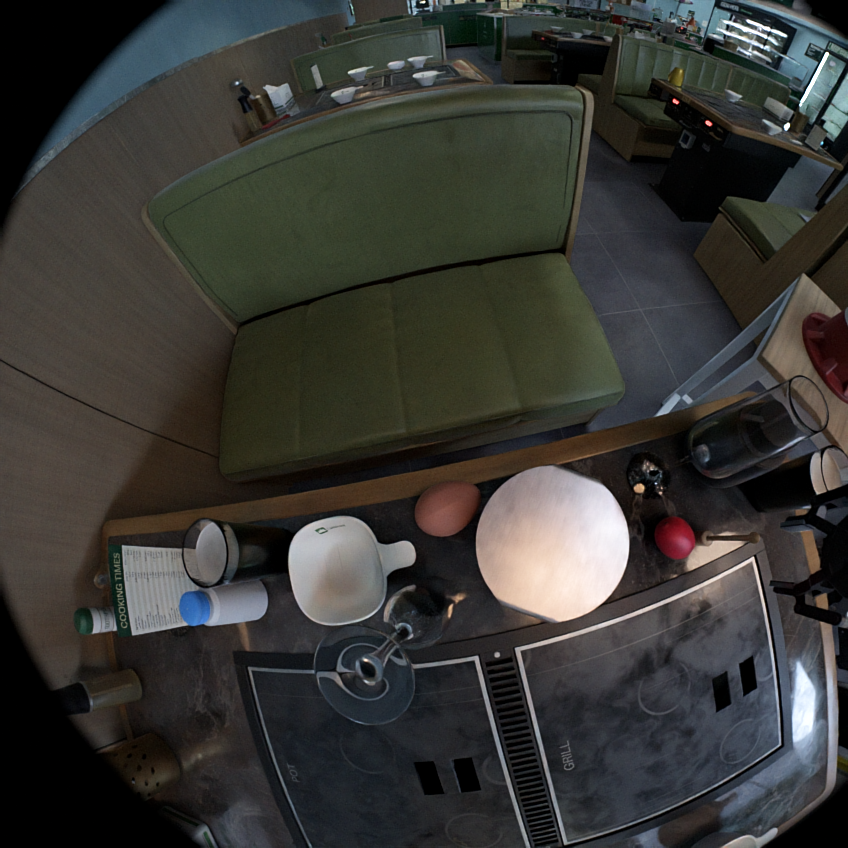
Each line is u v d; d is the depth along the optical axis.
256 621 0.307
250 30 0.834
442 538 0.352
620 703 0.269
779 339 0.418
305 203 0.637
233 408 0.771
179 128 0.541
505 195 0.749
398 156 0.604
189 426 0.664
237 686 0.269
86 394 0.359
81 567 0.274
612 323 1.361
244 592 0.287
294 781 0.220
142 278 0.514
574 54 2.042
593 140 2.137
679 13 3.948
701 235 1.637
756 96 1.683
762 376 0.428
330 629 0.309
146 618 0.195
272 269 0.761
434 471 0.381
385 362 0.808
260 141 0.501
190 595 0.223
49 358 0.272
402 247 0.831
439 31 1.452
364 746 0.252
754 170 1.334
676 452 0.381
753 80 1.535
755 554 0.322
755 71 2.259
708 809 0.181
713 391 0.543
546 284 0.894
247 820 0.173
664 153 1.893
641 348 1.309
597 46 1.950
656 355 1.295
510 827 0.204
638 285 1.453
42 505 0.229
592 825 0.197
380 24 2.273
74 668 0.176
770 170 1.317
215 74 0.689
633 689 0.275
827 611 0.158
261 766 0.222
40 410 0.251
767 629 0.282
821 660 0.246
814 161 2.683
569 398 0.767
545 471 0.300
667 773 0.221
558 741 0.255
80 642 0.212
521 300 0.872
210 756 0.214
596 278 1.468
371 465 1.032
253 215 0.613
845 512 0.967
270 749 0.237
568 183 0.738
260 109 0.999
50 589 0.197
